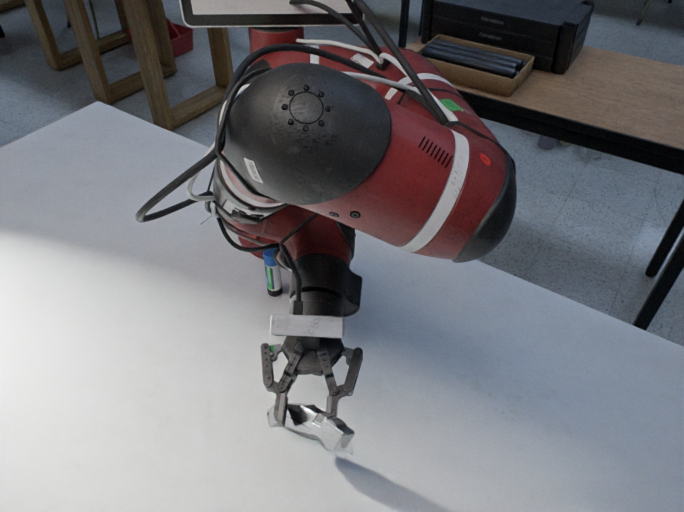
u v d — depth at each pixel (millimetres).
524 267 2087
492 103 1516
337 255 778
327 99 378
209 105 2926
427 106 516
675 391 815
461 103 589
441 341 880
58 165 1237
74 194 1159
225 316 918
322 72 391
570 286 2016
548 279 2041
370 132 385
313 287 749
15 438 759
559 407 795
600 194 2417
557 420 780
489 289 963
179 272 992
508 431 767
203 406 795
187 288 964
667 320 1900
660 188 2449
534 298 948
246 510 689
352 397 806
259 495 703
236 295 952
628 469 728
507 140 2737
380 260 1015
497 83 1509
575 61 1678
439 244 427
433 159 403
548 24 1545
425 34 1751
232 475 721
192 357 857
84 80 3201
